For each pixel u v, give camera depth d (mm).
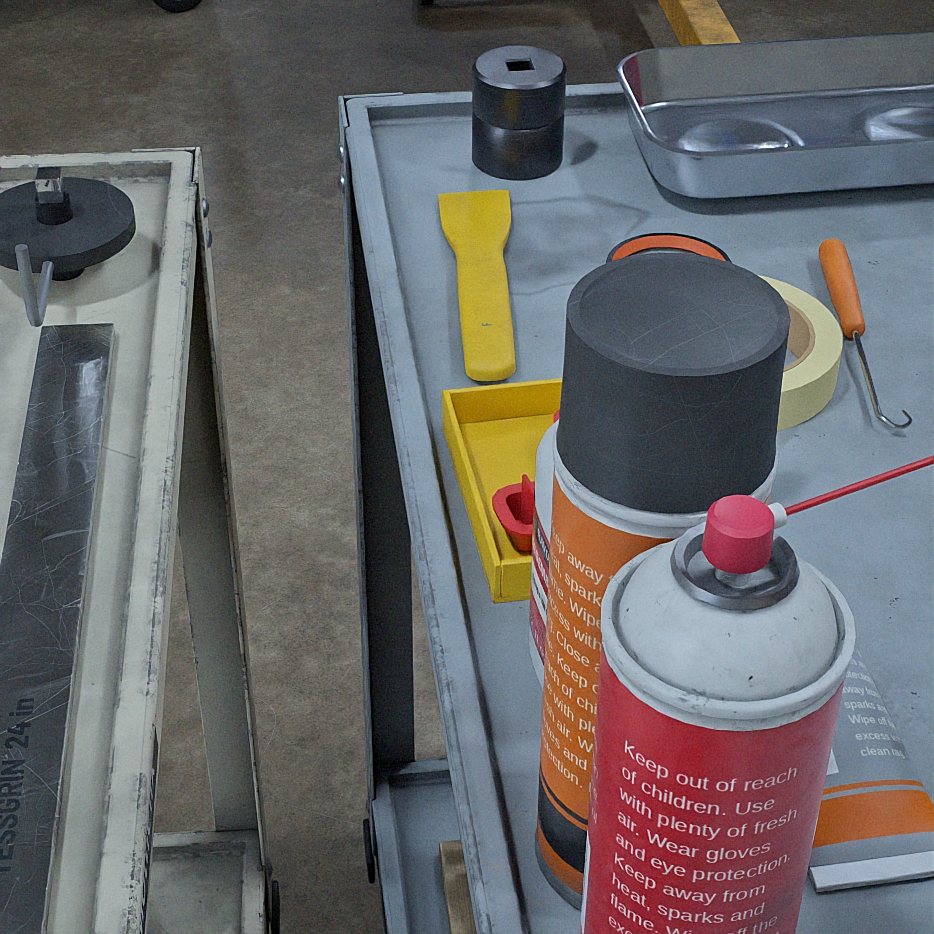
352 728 1845
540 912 626
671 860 488
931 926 622
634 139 1070
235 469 2180
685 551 464
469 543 780
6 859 632
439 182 1028
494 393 835
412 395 845
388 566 1327
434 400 862
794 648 452
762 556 451
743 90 1085
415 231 986
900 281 948
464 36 3141
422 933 1343
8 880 625
